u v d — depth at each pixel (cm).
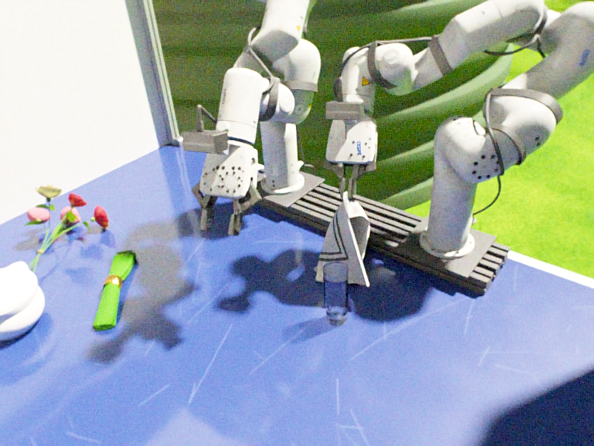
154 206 147.5
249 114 92.4
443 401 88.5
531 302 107.5
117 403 91.5
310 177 147.8
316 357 98.1
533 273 115.1
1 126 135.4
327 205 135.8
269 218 139.2
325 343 100.9
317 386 92.5
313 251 125.9
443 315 105.6
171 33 232.4
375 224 127.5
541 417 85.0
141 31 159.8
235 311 109.7
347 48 237.6
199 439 84.8
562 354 95.7
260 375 95.1
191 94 248.1
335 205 136.7
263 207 144.1
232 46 230.6
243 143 97.2
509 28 95.4
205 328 105.9
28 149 143.2
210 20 226.3
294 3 100.5
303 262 122.5
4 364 100.5
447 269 110.8
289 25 99.9
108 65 154.5
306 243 128.8
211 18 226.2
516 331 101.0
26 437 86.7
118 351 101.8
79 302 114.6
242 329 105.2
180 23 229.1
